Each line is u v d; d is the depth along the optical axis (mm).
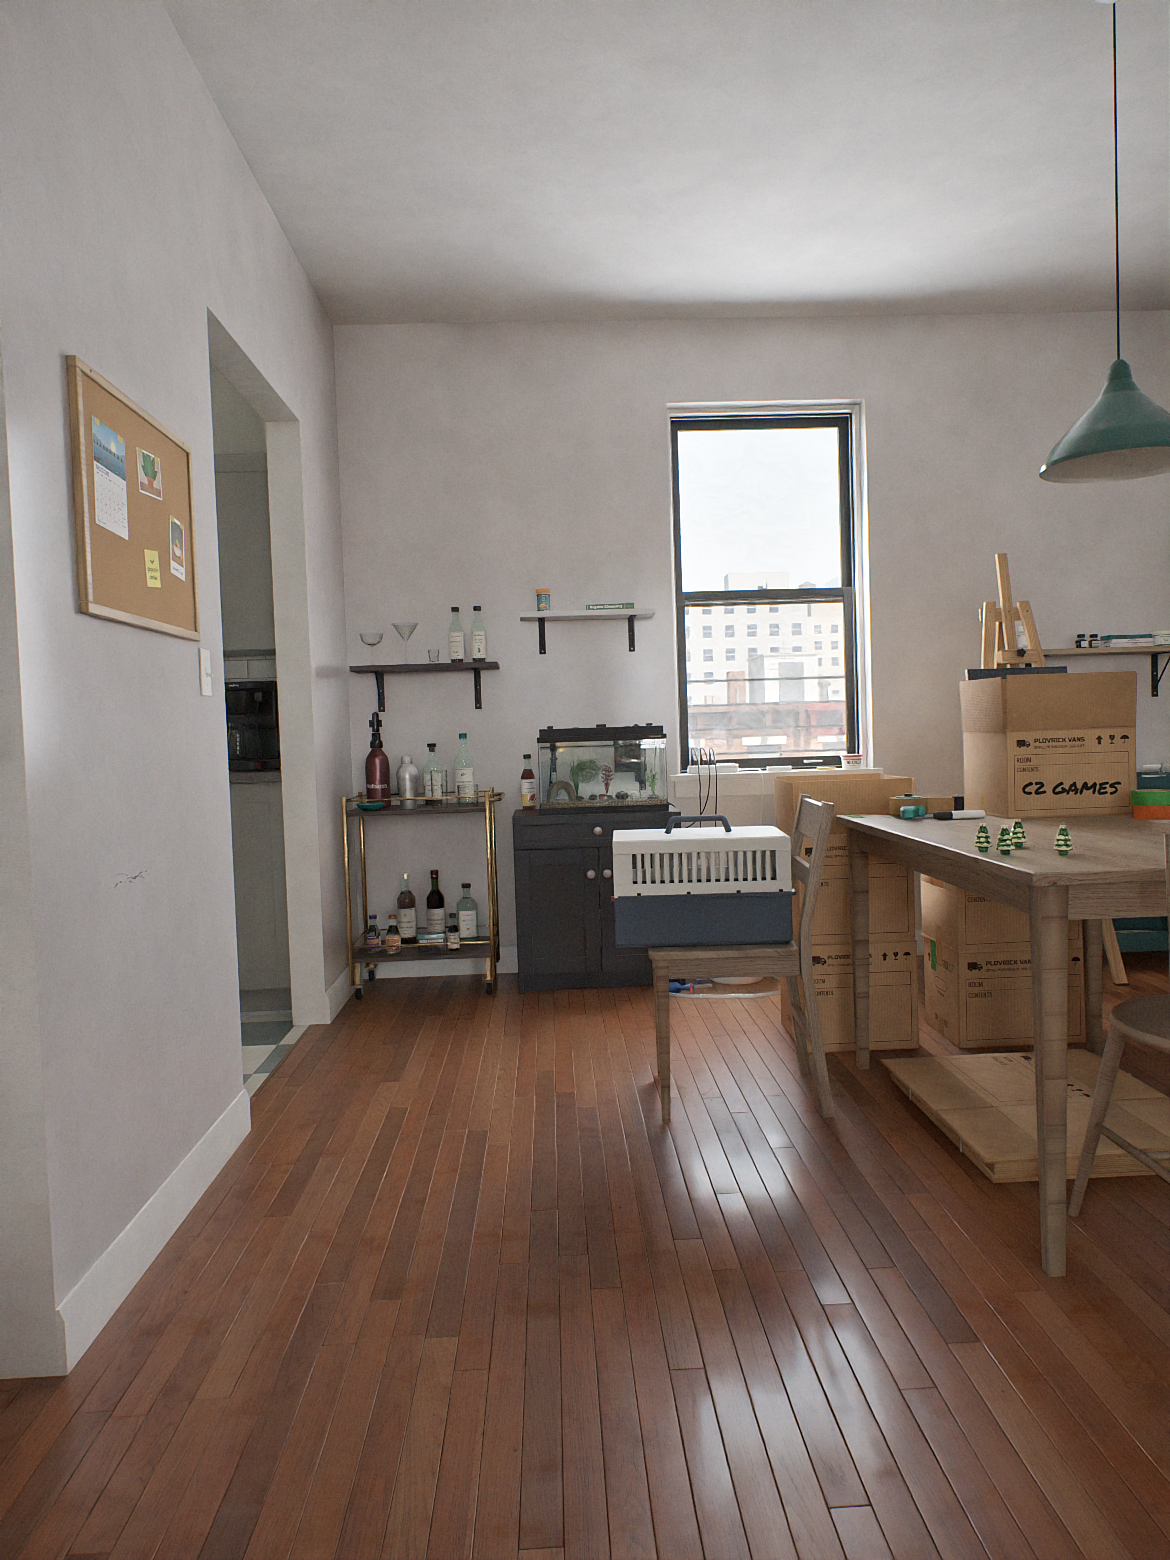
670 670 4569
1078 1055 3033
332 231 3631
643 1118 2821
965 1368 1690
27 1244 1741
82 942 1894
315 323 4096
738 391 4534
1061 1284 1930
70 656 1886
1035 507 4607
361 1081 3198
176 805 2393
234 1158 2639
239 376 3287
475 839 4563
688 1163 2518
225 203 2943
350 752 4509
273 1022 3899
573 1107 2918
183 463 2485
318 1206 2353
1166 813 2730
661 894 2798
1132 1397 1605
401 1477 1484
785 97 2940
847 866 3307
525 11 2554
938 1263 2018
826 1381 1668
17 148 1756
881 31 2672
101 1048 1957
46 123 1865
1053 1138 1942
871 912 3313
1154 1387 1627
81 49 2023
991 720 2960
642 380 4515
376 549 4496
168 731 2359
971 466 4589
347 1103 3009
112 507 2060
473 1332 1838
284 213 3496
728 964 2770
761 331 4528
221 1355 1794
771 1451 1512
